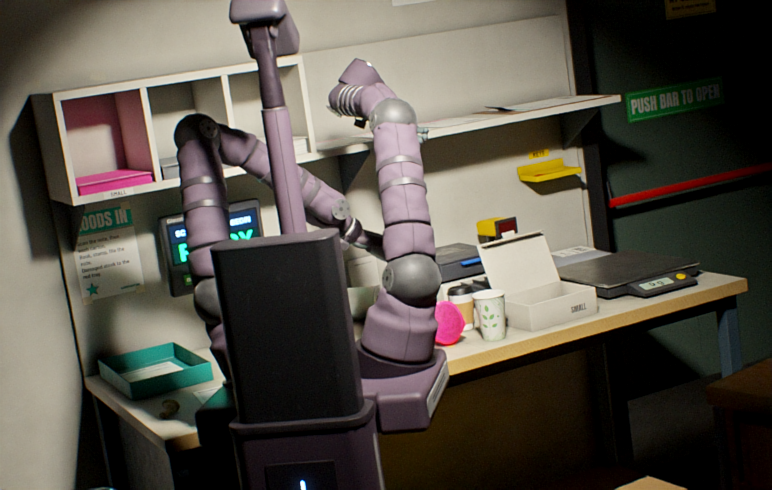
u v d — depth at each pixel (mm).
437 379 2475
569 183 3806
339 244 2278
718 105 4345
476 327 3144
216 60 3303
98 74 3169
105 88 2917
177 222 3204
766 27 4407
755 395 2109
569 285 3192
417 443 3681
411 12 3541
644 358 4305
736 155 4401
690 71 4277
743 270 4464
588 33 4079
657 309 3132
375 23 3495
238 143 2663
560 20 3737
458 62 3598
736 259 4445
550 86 3743
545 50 3724
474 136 3644
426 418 2341
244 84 3320
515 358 3004
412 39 3526
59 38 3119
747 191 4438
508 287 3158
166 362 3211
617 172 4182
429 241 2478
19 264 3127
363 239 2897
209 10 3282
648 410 4332
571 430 3922
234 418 2364
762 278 4507
